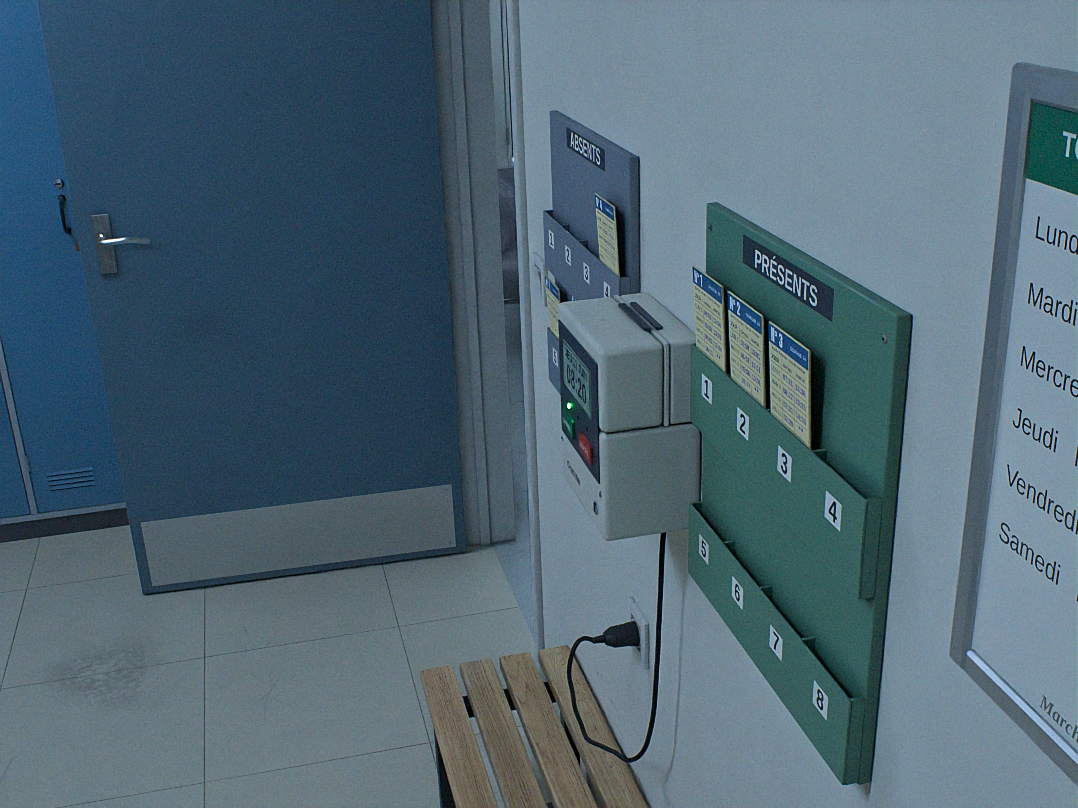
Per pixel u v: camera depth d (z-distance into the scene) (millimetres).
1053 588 812
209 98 2943
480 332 3360
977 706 936
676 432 1460
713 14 1274
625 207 1609
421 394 3340
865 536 1026
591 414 1467
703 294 1317
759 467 1228
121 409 3182
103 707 2919
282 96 2977
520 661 2276
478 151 3175
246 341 3185
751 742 1438
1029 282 797
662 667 1761
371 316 3229
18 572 3541
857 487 1057
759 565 1304
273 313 3172
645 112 1527
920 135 915
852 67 1002
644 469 1468
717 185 1325
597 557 2056
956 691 964
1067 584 796
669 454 1469
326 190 3083
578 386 1507
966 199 866
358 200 3109
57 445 3626
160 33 2866
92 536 3733
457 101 3103
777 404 1169
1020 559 846
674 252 1488
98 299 3065
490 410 3452
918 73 906
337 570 3490
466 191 3194
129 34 2853
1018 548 846
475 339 3351
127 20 2841
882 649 1077
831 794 1228
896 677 1061
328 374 3264
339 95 3004
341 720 2844
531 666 2260
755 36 1179
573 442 1574
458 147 3147
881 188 982
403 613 3266
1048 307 780
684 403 1448
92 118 2904
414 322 3260
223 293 3126
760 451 1220
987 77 822
